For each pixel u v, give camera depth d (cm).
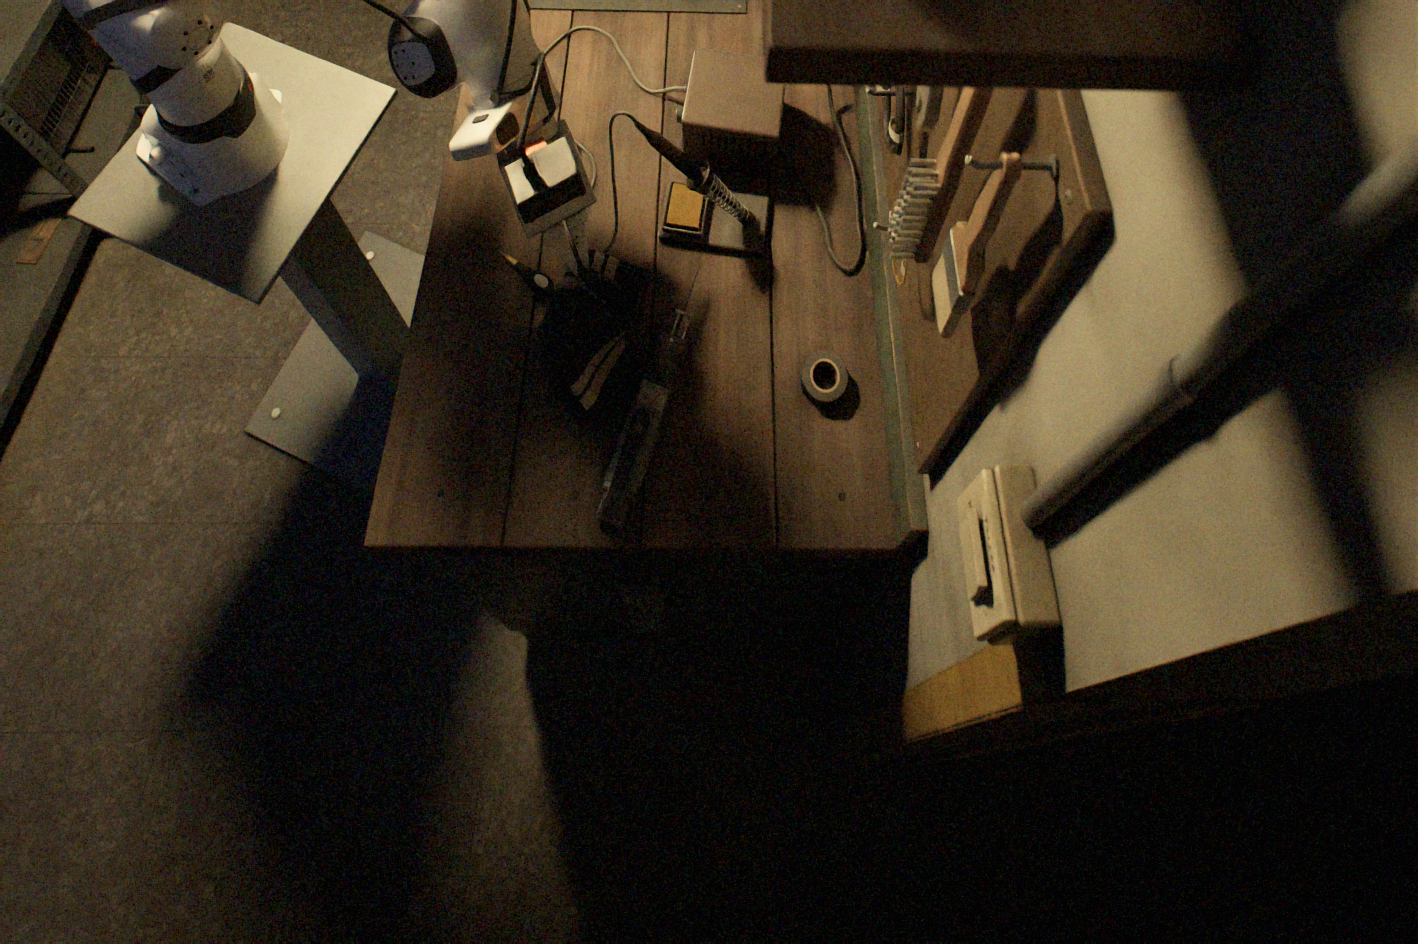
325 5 255.4
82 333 198.8
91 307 202.2
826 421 107.4
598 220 121.7
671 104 133.1
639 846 152.0
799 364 111.3
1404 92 30.0
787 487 102.9
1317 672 47.9
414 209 219.3
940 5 38.5
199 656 165.2
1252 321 35.6
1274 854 154.8
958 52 37.1
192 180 127.8
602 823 153.5
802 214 123.4
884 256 110.5
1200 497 41.8
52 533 176.0
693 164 112.7
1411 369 29.5
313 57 142.3
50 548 174.5
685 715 162.6
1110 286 51.7
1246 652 41.9
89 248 210.4
